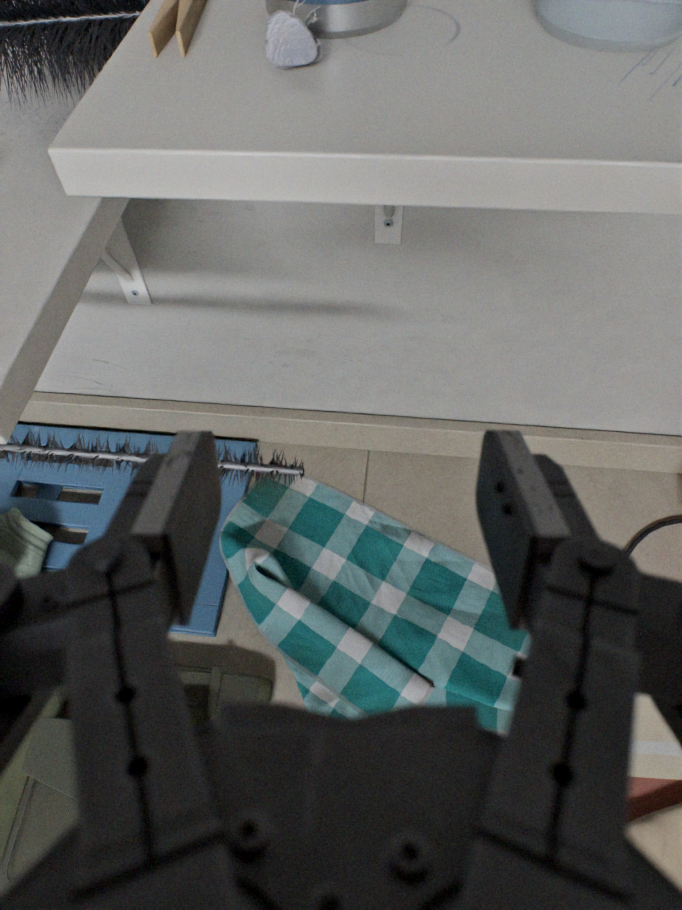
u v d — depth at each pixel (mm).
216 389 687
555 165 204
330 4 247
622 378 592
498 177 210
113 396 723
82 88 374
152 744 62
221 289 561
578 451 669
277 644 589
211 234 511
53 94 372
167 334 621
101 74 253
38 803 484
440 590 617
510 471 113
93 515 670
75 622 82
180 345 633
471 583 620
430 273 517
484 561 634
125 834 54
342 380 647
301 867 57
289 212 484
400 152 209
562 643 71
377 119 222
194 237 516
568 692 66
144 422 728
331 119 223
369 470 703
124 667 70
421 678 558
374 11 253
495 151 206
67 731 509
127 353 654
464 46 251
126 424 737
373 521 665
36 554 626
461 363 603
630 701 65
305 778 64
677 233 456
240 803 62
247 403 701
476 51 248
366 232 491
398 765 65
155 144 219
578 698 66
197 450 122
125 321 613
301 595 594
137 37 272
